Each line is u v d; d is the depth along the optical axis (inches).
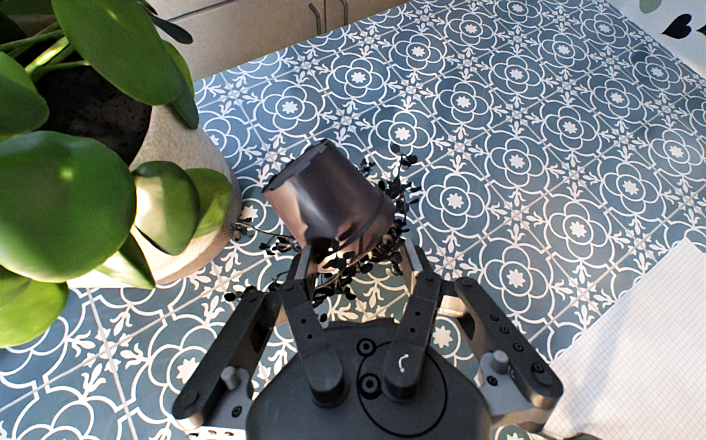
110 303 8.85
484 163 11.84
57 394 7.93
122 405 7.96
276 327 8.98
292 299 4.98
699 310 10.29
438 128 12.30
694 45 14.56
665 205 11.81
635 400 9.05
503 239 10.68
